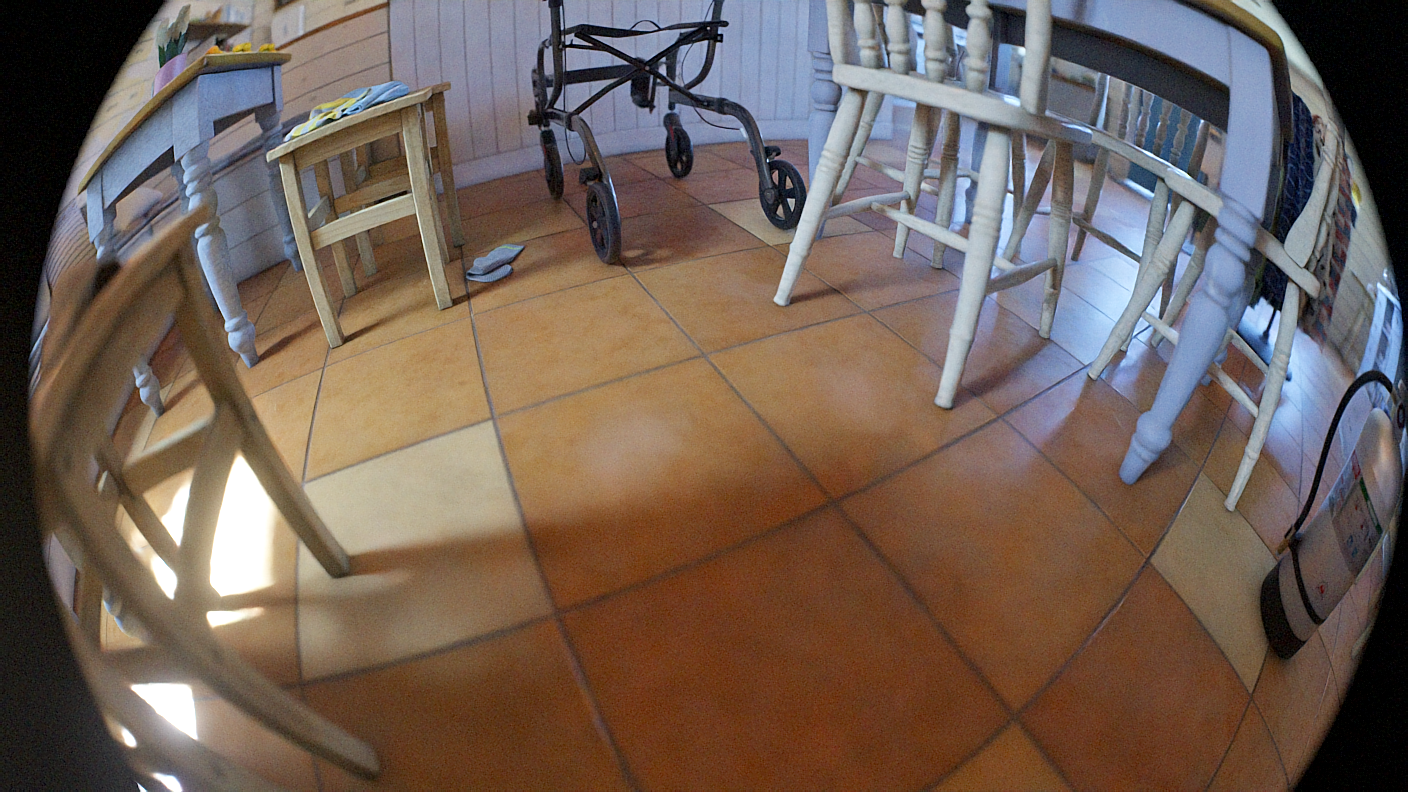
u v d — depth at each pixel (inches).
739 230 48.57
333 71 49.88
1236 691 11.85
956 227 54.09
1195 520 21.20
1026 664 16.69
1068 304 41.24
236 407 12.33
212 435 10.43
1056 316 39.03
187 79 12.22
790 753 14.92
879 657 17.71
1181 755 10.83
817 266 42.74
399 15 43.79
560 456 25.57
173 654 5.16
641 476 24.73
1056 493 23.71
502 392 29.37
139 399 28.38
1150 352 35.91
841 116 28.35
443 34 49.63
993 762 13.69
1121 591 18.59
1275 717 8.59
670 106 58.09
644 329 34.55
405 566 19.88
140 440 23.67
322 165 31.47
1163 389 20.25
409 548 20.65
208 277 24.72
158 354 35.63
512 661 17.17
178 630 5.40
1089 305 41.71
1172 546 20.09
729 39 69.88
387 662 16.20
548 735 15.04
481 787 13.01
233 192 40.59
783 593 20.05
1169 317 33.94
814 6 32.85
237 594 16.53
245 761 9.92
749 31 70.12
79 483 2.69
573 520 22.59
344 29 45.91
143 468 10.15
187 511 8.08
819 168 30.78
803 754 14.87
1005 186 22.46
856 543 21.89
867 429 27.47
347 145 25.56
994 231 23.61
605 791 13.61
